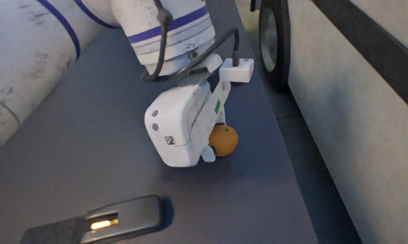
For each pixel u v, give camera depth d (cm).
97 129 47.5
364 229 65.2
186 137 22.7
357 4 55.5
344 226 102.2
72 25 22.5
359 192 65.3
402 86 44.1
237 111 46.0
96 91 56.1
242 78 25.3
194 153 24.5
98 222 33.8
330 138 78.3
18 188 40.4
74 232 33.9
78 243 32.8
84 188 38.7
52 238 33.7
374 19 50.6
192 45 23.2
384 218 56.1
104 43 71.9
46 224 35.2
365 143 59.6
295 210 32.3
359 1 54.7
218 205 34.0
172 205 34.9
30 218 36.4
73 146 45.2
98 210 33.6
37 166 43.1
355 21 55.3
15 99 17.5
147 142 43.6
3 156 45.8
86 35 25.0
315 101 86.2
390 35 46.1
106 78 59.2
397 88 45.3
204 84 27.4
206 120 28.4
